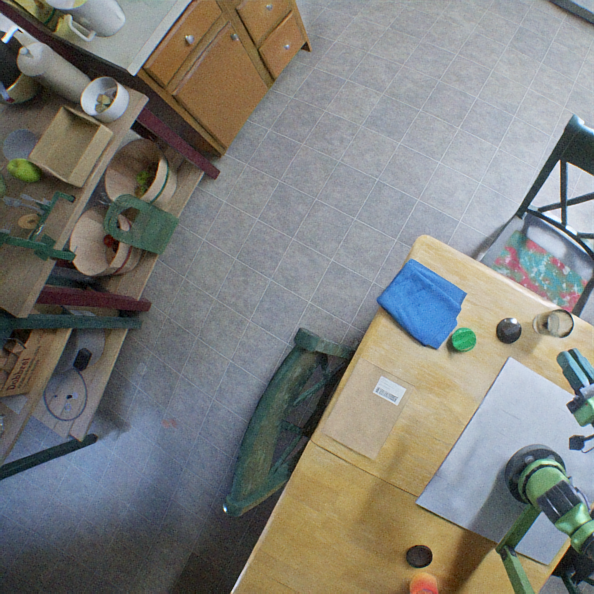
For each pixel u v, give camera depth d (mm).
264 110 1889
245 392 1744
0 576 1630
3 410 1238
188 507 1677
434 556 955
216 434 1721
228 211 1832
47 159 1019
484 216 1829
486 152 1862
